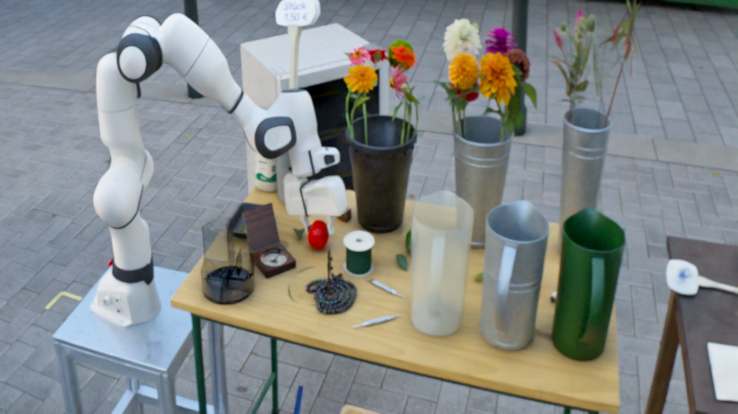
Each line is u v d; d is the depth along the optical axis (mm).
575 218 1351
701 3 5234
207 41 1780
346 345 1507
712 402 1039
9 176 4435
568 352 1321
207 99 5084
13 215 3991
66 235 3721
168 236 3577
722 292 1268
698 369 1115
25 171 4481
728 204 2903
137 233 1949
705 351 1146
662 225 2899
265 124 1775
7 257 3609
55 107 5369
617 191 3228
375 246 1810
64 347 2008
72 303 3194
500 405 2255
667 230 2860
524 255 1309
